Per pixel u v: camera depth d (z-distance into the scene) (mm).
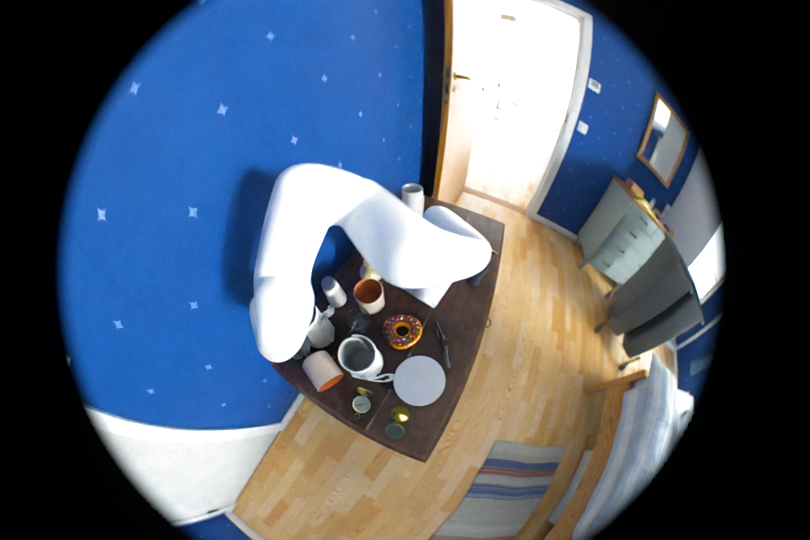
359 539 260
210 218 236
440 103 933
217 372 315
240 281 348
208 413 272
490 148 2734
